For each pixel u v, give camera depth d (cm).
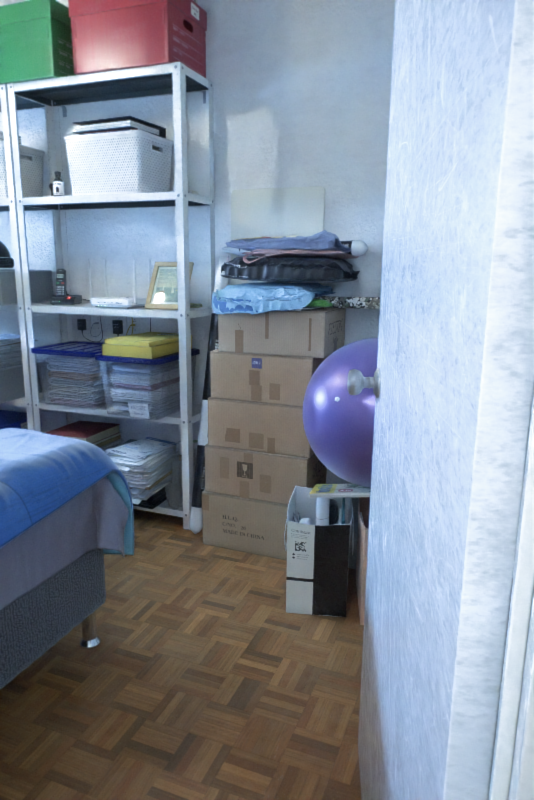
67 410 294.8
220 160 272.7
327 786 144.6
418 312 77.5
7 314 337.0
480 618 50.5
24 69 261.3
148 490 280.8
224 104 266.7
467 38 54.2
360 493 209.4
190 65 252.5
